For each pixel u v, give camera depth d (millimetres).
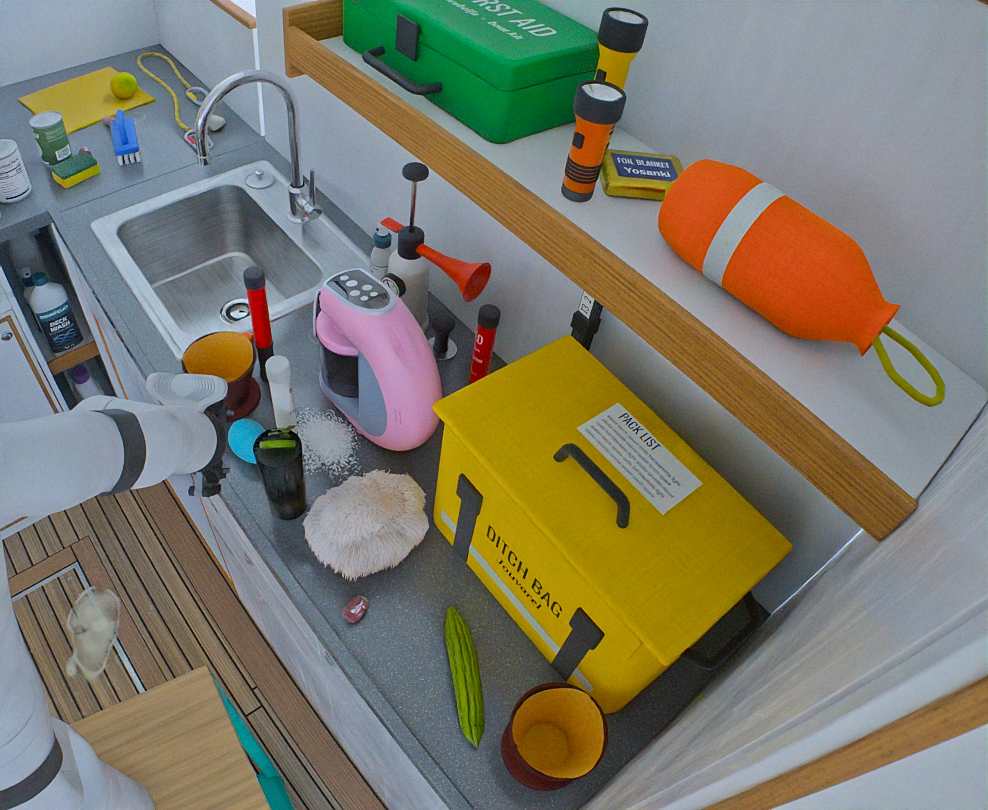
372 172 1346
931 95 552
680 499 826
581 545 773
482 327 1038
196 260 1617
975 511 289
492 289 1216
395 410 997
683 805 346
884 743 206
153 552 1921
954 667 177
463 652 905
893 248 646
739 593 756
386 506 952
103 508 1982
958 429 588
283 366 916
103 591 1823
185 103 1753
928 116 562
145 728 867
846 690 243
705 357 586
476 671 896
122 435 530
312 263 1413
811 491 866
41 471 431
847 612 391
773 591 1002
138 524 1968
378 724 990
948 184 576
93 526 1941
